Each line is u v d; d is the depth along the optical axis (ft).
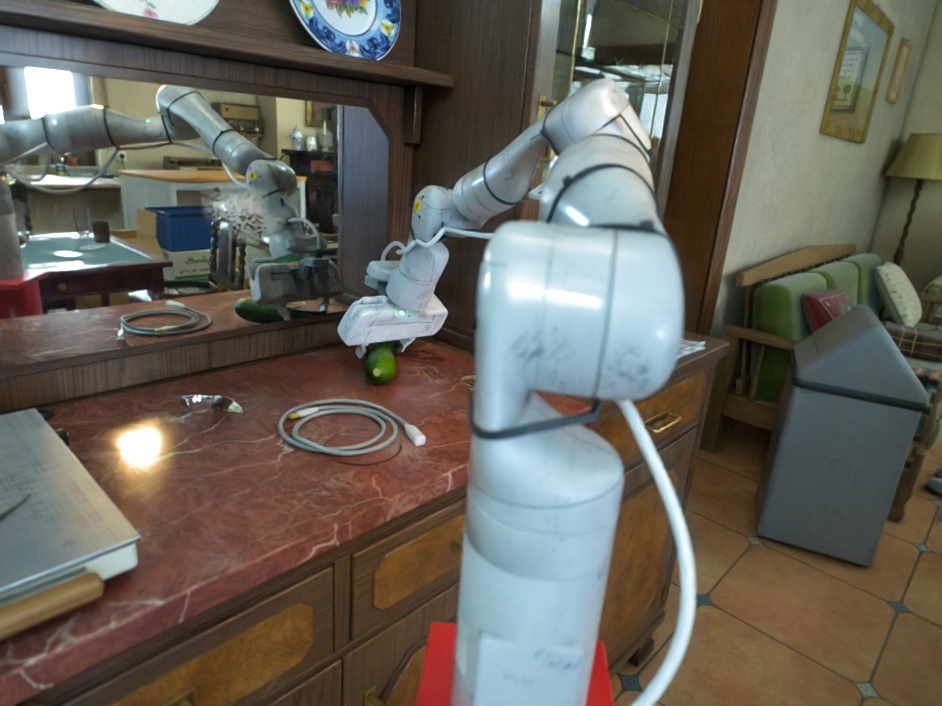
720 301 9.066
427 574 2.667
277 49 2.792
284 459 2.495
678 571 6.635
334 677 2.414
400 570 2.523
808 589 6.514
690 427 4.668
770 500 7.150
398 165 3.898
